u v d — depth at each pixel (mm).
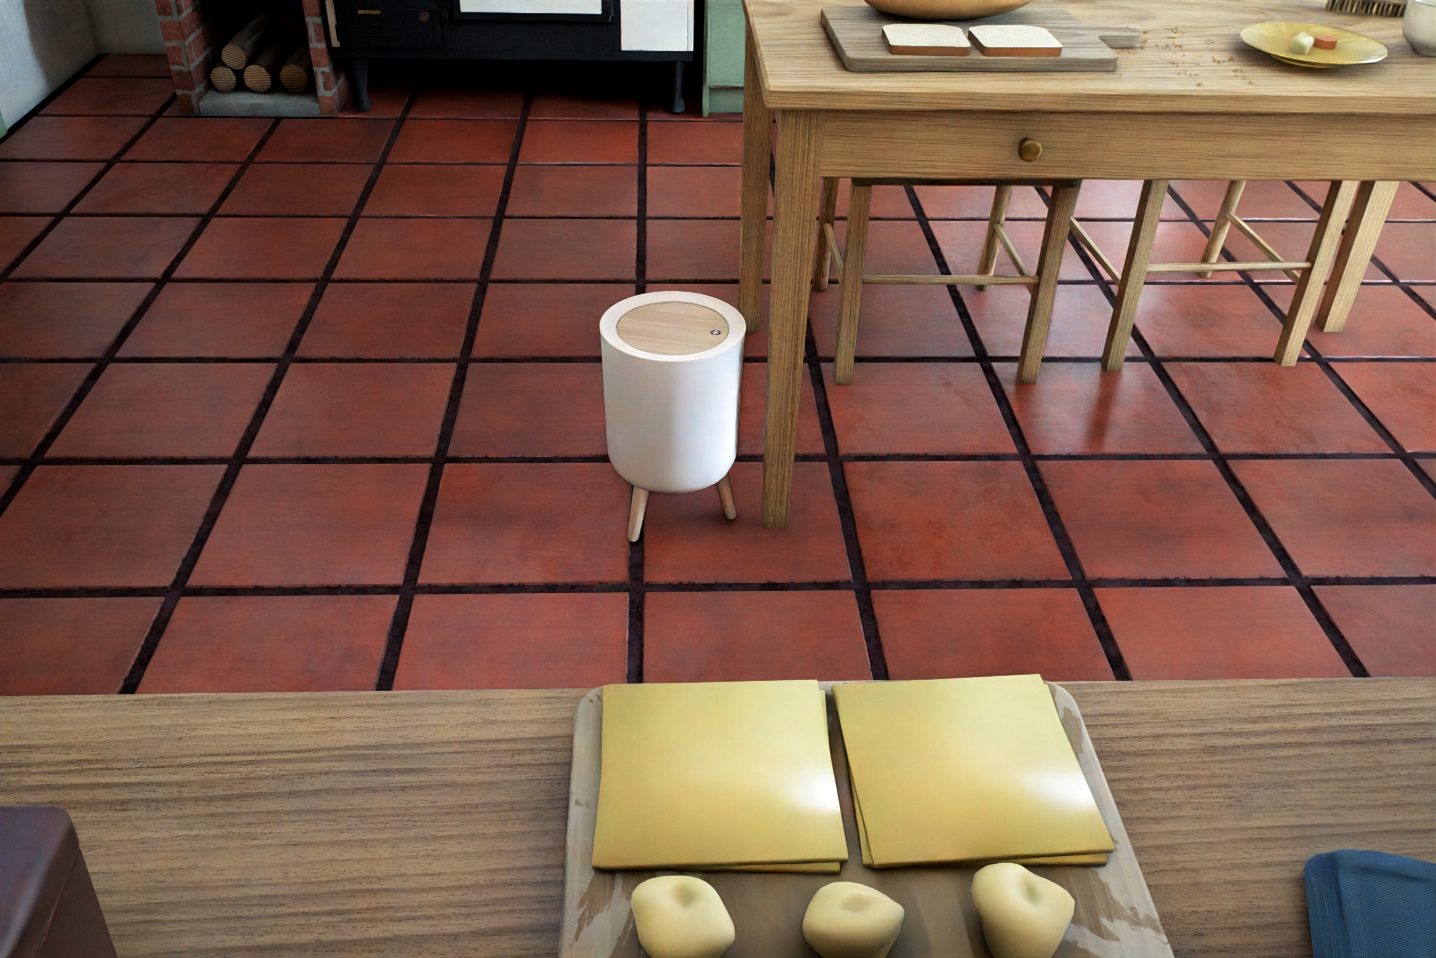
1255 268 2436
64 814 263
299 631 1848
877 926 377
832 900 390
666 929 377
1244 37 1777
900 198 3256
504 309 2697
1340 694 526
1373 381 2531
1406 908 419
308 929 422
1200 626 1904
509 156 3438
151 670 1774
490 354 2536
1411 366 2586
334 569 1967
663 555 2015
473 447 2257
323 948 416
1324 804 477
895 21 1802
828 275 2872
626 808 435
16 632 1831
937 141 1688
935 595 1949
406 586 1942
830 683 496
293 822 458
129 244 2919
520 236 3007
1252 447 2319
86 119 3594
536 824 460
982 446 2300
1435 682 533
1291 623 1915
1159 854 456
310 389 2408
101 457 2206
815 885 417
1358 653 1863
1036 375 2478
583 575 1969
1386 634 1899
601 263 2895
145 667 1783
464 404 2377
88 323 2602
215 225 3017
